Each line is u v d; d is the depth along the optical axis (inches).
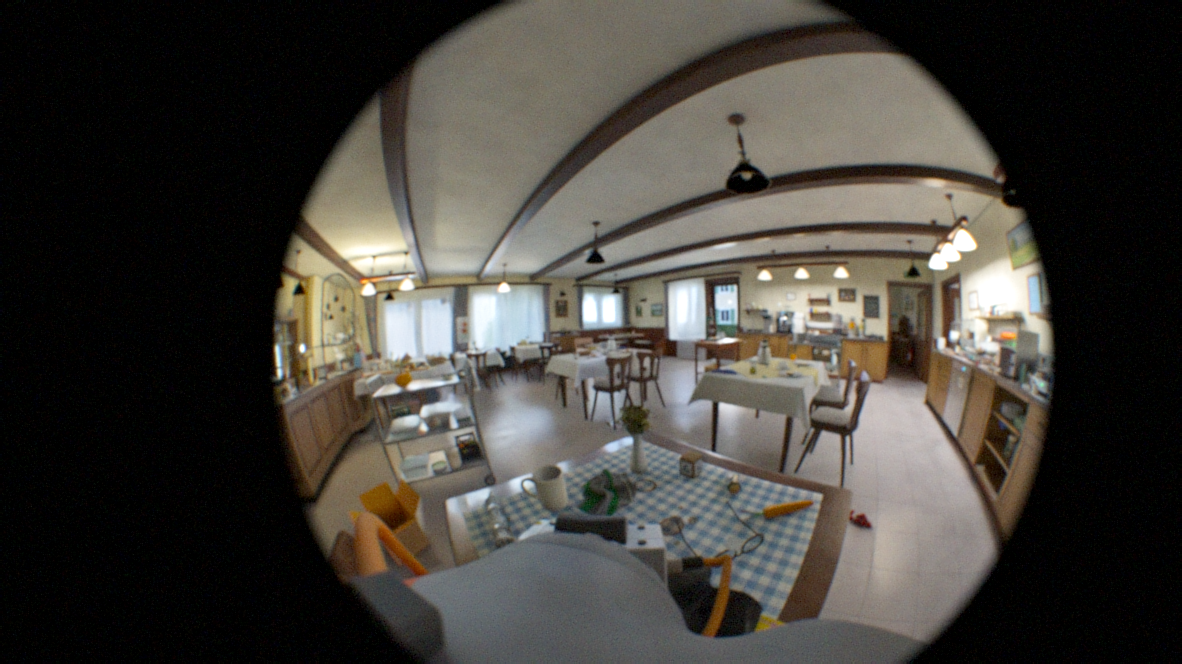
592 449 90.01
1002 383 23.54
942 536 21.87
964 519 20.72
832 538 14.19
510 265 196.91
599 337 310.39
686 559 5.37
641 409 27.04
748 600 9.71
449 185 57.25
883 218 86.23
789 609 9.10
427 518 37.96
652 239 169.41
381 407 104.90
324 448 26.87
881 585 21.04
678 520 19.59
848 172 57.16
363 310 116.34
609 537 5.42
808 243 156.26
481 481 61.19
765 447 86.61
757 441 92.04
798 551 13.97
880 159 44.70
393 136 17.24
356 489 31.06
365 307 114.80
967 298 65.83
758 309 232.78
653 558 5.06
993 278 36.04
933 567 16.48
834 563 11.64
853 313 178.41
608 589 2.12
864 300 169.07
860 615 17.25
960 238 38.96
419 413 105.80
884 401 115.54
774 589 11.07
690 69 28.60
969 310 64.32
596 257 129.17
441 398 139.34
